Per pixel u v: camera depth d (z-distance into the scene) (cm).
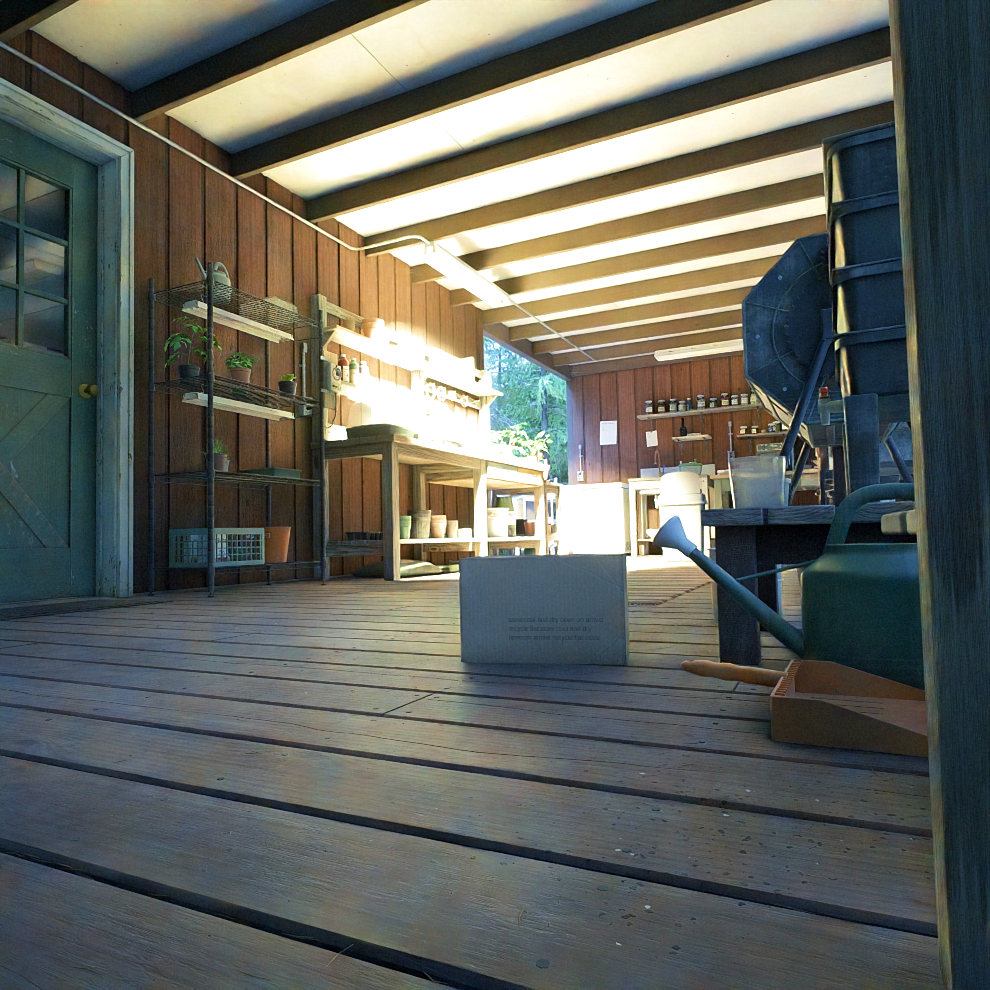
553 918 41.2
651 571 429.1
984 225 31.5
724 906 42.1
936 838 34.0
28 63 291.6
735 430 795.8
